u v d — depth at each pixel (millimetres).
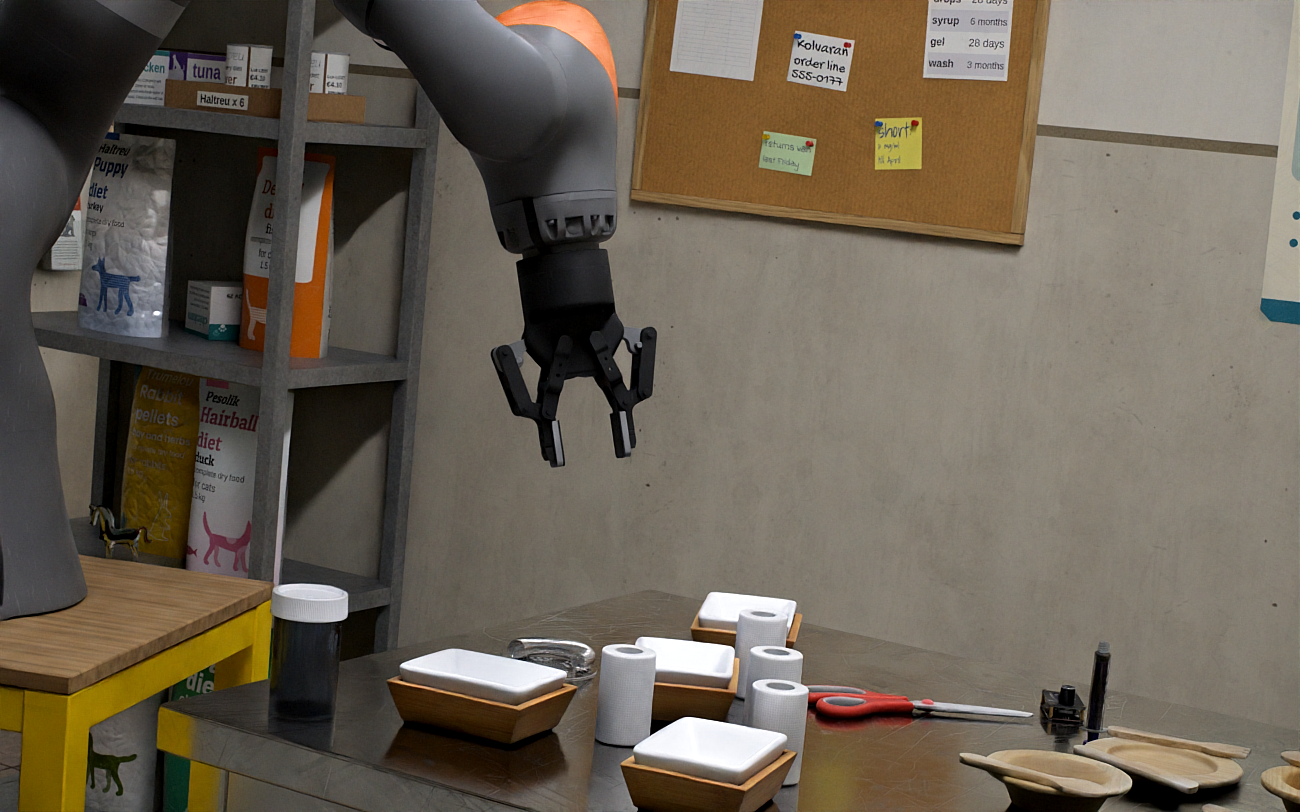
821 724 2030
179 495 3987
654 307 3674
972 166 3358
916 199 3409
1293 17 3109
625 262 3697
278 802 1877
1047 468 3339
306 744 1829
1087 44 3266
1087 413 3301
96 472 4279
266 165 3864
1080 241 3290
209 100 3736
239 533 3779
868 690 2167
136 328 3879
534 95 1831
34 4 1989
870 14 3429
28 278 2014
